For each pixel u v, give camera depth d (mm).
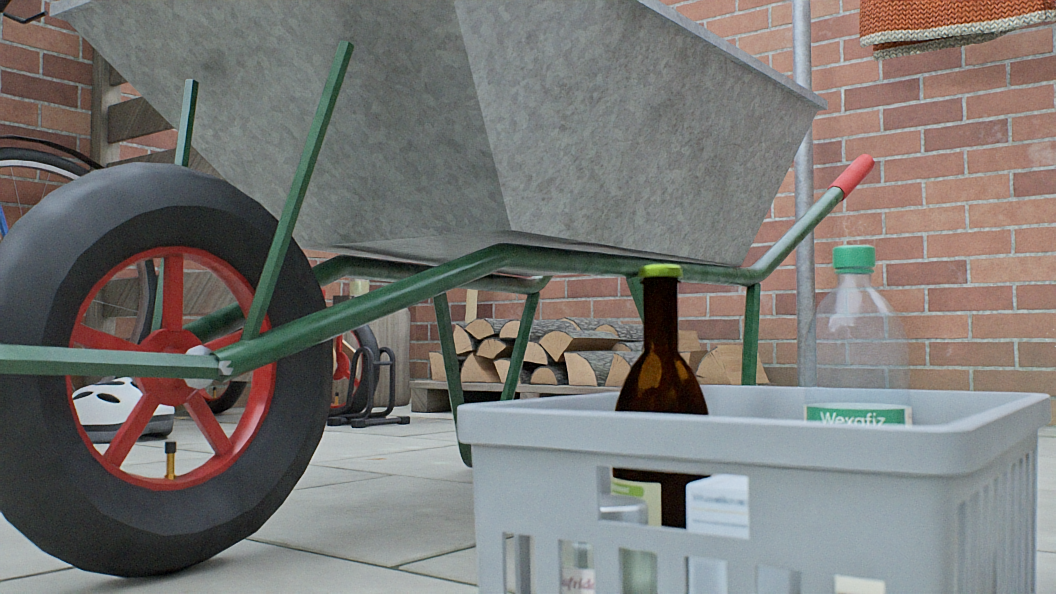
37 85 2730
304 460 978
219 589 826
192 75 1082
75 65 2820
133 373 778
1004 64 2591
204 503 880
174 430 2365
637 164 1186
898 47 2456
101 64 2815
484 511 592
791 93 1424
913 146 2728
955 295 2641
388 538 1044
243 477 919
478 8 887
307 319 915
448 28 885
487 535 591
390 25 911
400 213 1105
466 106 945
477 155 987
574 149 1078
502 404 635
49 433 755
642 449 523
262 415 960
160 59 1085
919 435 445
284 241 890
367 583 849
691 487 566
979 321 2601
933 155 2693
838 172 2857
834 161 2866
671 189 1267
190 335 906
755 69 1302
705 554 511
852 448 461
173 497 860
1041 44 2538
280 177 1150
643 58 1112
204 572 889
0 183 2642
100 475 799
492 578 588
